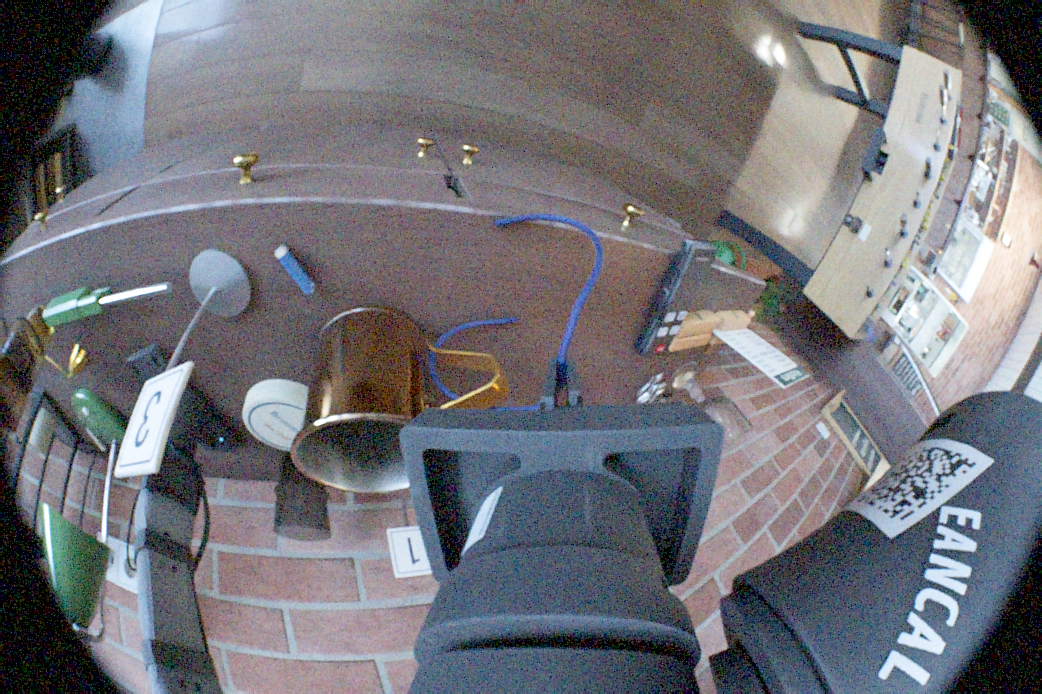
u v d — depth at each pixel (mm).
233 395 238
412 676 234
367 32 508
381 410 171
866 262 752
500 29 627
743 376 1122
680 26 691
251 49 364
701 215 1389
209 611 155
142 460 59
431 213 210
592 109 899
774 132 1118
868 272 749
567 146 980
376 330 221
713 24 681
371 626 273
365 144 416
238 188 185
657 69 822
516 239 250
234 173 212
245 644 154
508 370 360
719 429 81
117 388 141
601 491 77
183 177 181
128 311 120
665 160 1119
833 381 1514
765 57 794
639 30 698
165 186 155
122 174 149
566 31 673
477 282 266
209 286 156
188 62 247
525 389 396
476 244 241
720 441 82
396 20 512
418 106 734
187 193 156
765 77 876
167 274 134
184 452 180
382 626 279
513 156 653
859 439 1072
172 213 112
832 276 908
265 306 200
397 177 291
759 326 1723
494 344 324
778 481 712
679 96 918
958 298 1437
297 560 298
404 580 346
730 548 514
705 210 1374
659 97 909
